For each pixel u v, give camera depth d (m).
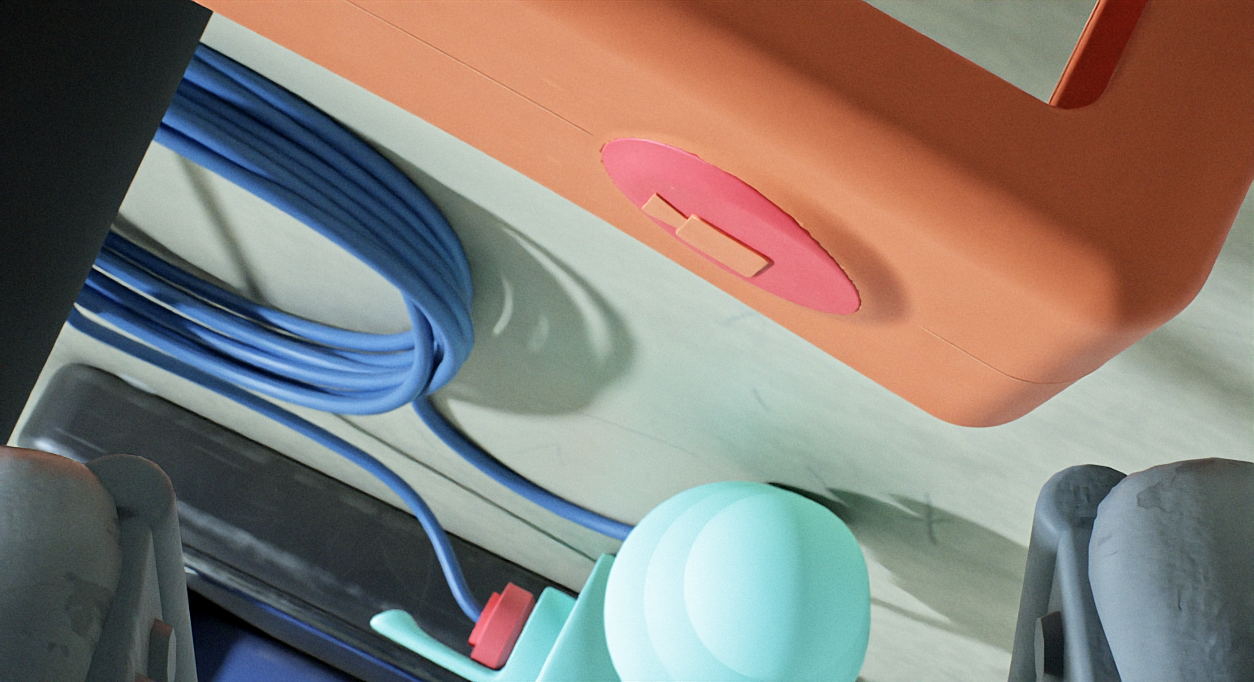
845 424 0.367
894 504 0.385
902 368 0.182
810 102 0.161
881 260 0.169
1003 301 0.166
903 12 0.266
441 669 0.509
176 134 0.353
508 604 0.463
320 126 0.355
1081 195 0.162
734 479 0.407
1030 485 0.356
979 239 0.162
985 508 0.370
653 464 0.418
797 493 0.399
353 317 0.423
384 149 0.357
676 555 0.381
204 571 0.517
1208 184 0.163
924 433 0.357
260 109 0.354
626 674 0.392
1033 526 0.134
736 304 0.348
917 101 0.161
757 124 0.162
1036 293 0.163
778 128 0.162
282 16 0.180
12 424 0.238
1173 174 0.163
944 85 0.162
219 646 0.554
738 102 0.161
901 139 0.161
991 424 0.186
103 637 0.128
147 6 0.230
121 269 0.433
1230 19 0.165
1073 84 0.194
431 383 0.392
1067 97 0.194
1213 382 0.305
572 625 0.453
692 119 0.165
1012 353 0.172
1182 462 0.134
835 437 0.373
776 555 0.369
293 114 0.355
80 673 0.126
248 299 0.439
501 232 0.364
